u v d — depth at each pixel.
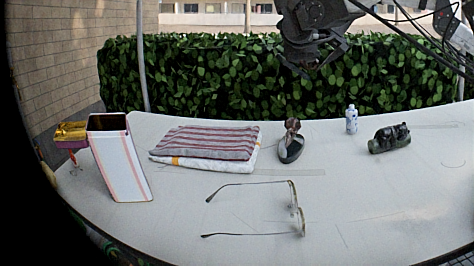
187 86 0.892
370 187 0.427
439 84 1.158
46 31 0.684
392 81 1.078
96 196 0.182
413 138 0.640
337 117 1.041
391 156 0.550
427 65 1.132
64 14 0.904
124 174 0.242
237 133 0.569
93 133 0.219
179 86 0.884
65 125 0.212
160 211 0.250
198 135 0.521
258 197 0.372
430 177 0.446
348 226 0.314
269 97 0.974
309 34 0.510
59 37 0.833
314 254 0.245
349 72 1.048
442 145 0.583
